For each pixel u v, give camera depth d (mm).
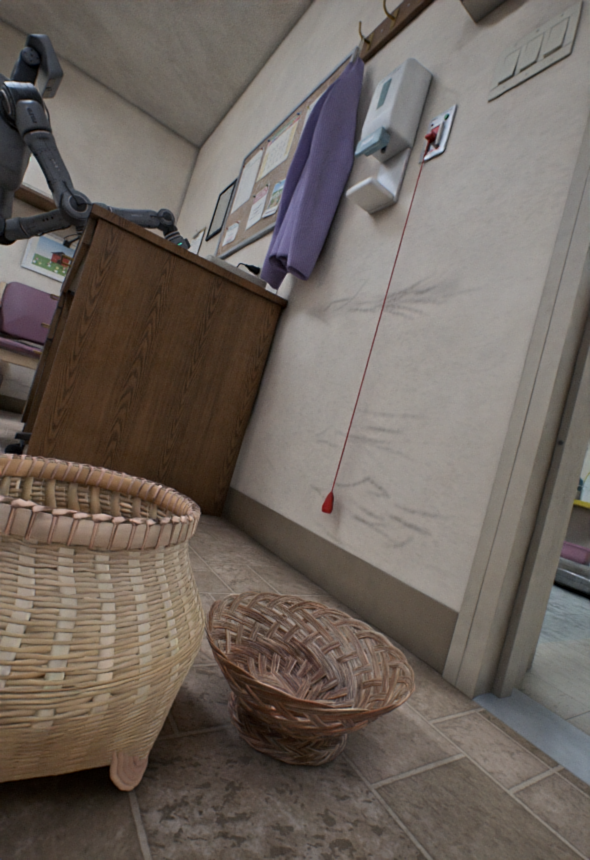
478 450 692
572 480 678
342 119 1239
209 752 367
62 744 249
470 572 639
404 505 787
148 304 1139
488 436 684
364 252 1096
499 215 775
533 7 834
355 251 1131
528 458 611
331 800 351
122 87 2816
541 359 631
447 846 338
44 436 1042
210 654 524
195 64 2474
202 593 705
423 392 818
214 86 2599
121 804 298
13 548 254
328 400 1061
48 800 286
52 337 1693
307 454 1076
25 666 235
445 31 1053
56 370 1039
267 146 1913
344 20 1592
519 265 715
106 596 273
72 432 1076
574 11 744
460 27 1008
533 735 532
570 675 788
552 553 671
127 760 297
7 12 2438
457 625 634
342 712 337
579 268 618
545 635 1005
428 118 1019
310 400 1126
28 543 256
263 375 1383
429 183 956
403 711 514
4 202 1605
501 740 509
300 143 1260
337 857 303
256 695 358
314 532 977
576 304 615
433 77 1045
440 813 370
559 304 629
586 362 625
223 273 1235
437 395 789
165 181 3142
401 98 996
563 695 689
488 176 819
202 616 372
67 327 1040
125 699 265
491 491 657
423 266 905
